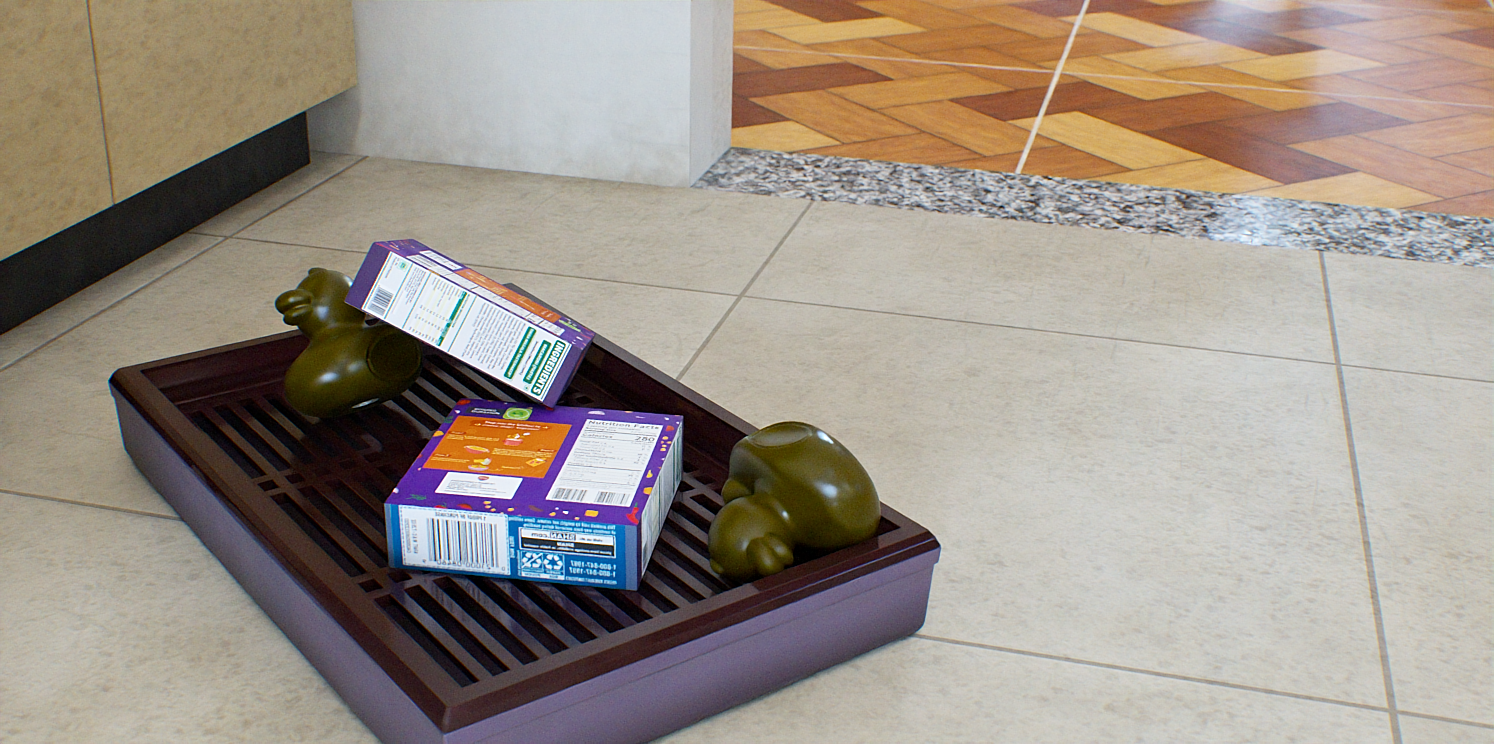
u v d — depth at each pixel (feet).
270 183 5.115
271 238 4.674
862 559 2.708
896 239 4.782
